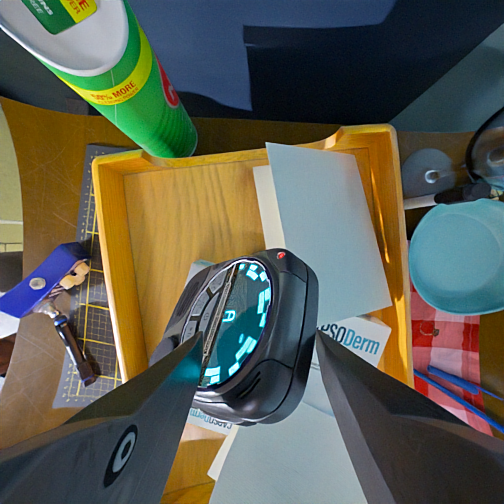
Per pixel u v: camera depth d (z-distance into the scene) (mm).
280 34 405
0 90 723
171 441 84
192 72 519
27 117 335
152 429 72
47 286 304
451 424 59
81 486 52
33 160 339
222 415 102
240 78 536
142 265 269
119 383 353
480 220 328
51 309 323
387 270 250
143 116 211
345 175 246
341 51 435
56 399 355
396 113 639
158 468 77
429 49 443
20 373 356
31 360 355
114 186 246
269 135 332
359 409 77
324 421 234
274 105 650
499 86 407
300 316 108
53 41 156
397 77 498
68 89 627
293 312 105
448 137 328
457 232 330
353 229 234
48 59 154
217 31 407
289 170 215
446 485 52
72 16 156
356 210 241
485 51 445
